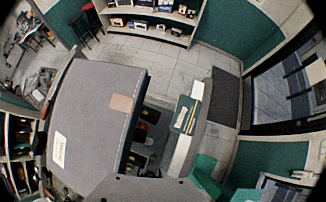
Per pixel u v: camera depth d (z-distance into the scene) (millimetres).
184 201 73
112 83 207
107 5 1068
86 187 144
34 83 432
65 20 762
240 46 1151
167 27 1385
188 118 218
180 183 113
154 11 973
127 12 999
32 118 569
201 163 1037
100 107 193
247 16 675
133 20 1258
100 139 177
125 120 190
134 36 1468
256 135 811
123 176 119
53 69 607
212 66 1378
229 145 1107
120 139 180
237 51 1267
